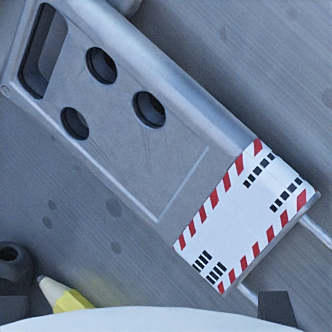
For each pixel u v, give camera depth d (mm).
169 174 206
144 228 239
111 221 248
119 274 256
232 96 197
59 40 229
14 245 280
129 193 220
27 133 257
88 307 270
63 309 268
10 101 255
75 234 263
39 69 240
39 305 296
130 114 203
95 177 244
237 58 191
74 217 259
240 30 187
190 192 203
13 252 282
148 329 76
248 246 200
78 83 210
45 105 224
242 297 224
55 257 276
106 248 255
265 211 190
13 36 235
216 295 231
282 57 183
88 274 267
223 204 198
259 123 195
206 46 196
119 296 261
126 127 207
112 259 255
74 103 215
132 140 208
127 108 203
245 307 225
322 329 210
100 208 249
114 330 76
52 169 256
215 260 211
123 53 193
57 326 79
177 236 215
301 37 177
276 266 211
